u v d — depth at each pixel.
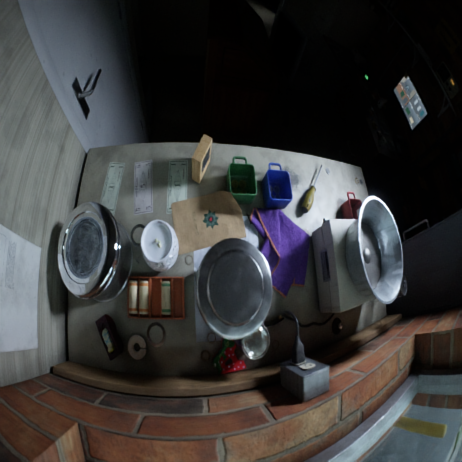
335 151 1.722
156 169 0.601
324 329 0.557
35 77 0.245
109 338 0.404
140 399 0.338
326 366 0.321
